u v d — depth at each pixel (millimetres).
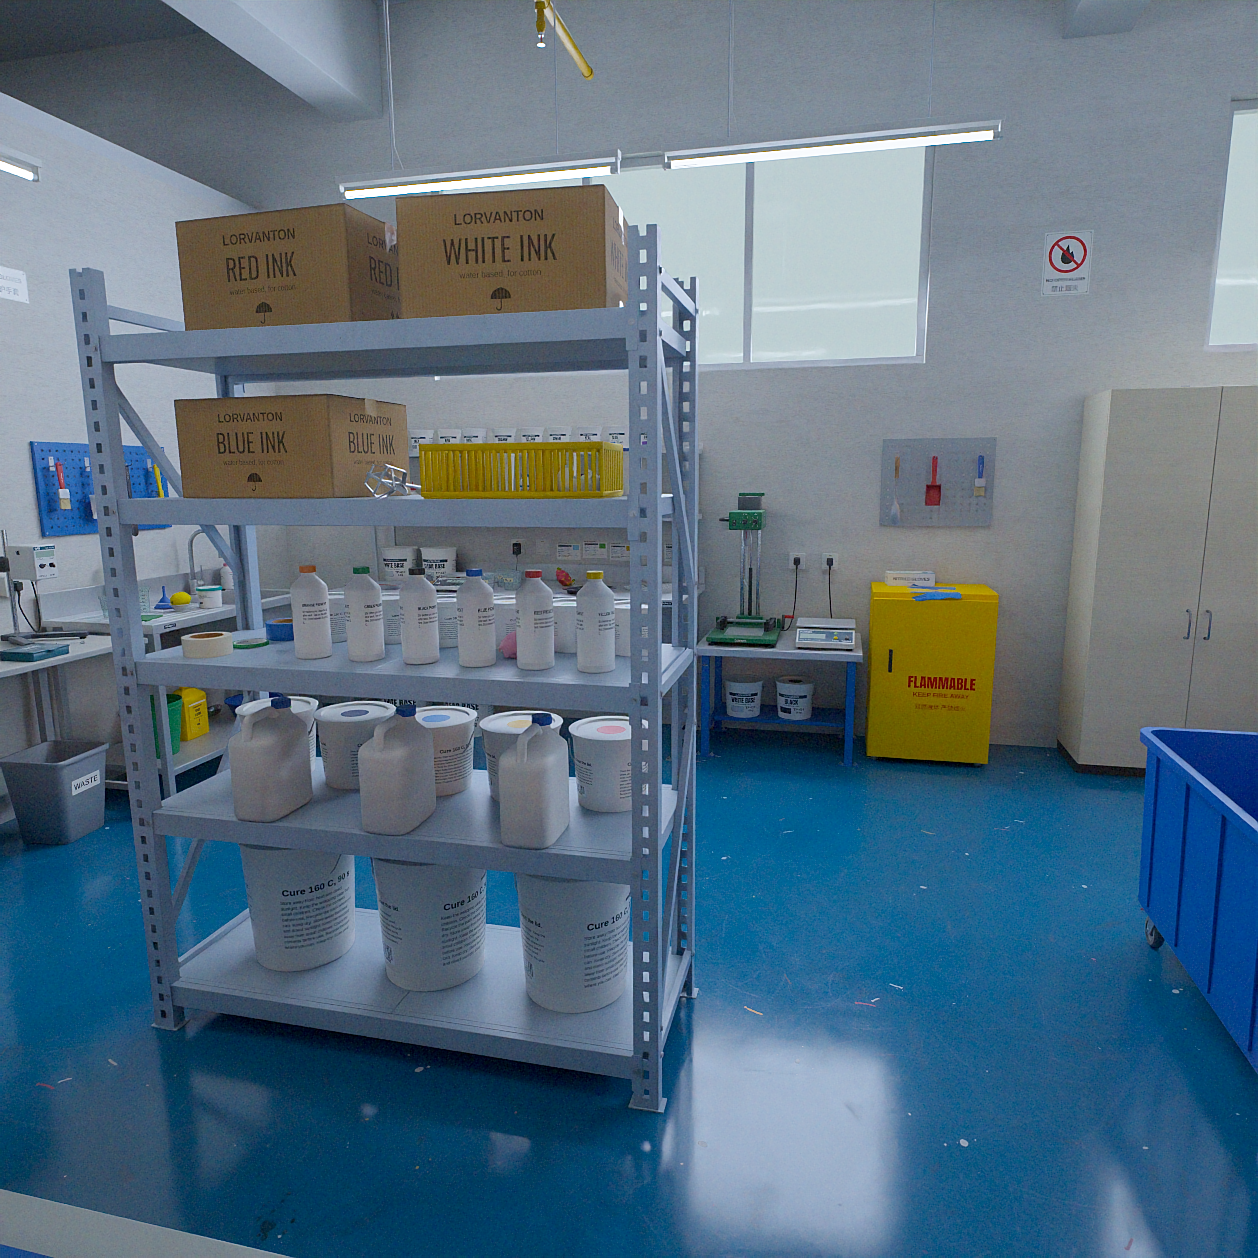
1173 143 4073
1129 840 3478
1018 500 4500
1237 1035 2010
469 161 4872
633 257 1686
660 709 1862
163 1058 2203
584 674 1963
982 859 3315
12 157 3287
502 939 2516
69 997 2466
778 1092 2067
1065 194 4213
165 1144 1917
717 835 3553
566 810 2075
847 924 2840
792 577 4846
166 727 3813
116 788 3794
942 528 4613
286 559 5573
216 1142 1922
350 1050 2229
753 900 3005
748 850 3408
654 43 4536
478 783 2407
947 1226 1695
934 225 4372
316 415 1983
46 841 3507
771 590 4887
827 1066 2157
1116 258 4209
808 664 4909
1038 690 4639
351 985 2292
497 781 2253
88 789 3580
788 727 5000
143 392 4393
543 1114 2000
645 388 4858
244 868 2342
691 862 2375
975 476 4510
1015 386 4411
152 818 2216
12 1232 699
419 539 5349
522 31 4683
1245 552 3892
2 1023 2350
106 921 2891
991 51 4183
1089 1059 2176
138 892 3093
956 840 3489
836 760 4482
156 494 4473
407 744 2055
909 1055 2196
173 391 4589
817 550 4788
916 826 3631
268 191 5189
